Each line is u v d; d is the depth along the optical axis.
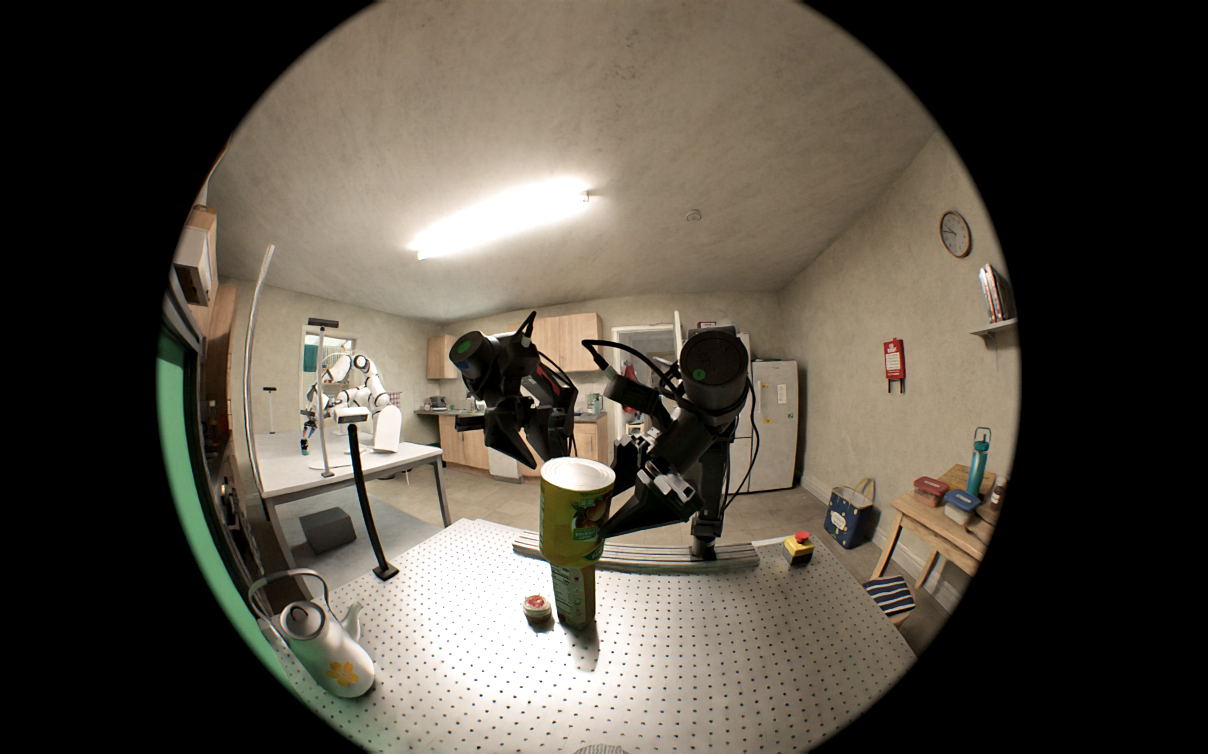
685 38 0.287
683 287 2.920
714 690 0.160
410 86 0.378
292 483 0.531
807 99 0.347
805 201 1.049
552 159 1.029
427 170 0.919
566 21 0.254
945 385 0.420
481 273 2.364
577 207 1.474
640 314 3.240
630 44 0.360
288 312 1.517
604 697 0.186
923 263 0.466
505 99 0.608
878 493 0.928
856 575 0.648
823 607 0.233
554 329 3.217
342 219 1.005
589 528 0.216
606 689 0.203
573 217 1.588
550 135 0.860
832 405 1.716
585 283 2.834
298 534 0.753
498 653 0.269
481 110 0.640
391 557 0.986
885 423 0.981
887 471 0.884
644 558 0.560
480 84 0.497
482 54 0.349
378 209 1.078
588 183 1.240
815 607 0.246
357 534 1.079
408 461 1.217
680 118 0.720
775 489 2.225
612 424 3.306
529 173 1.120
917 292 0.584
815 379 2.032
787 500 1.915
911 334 0.703
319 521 0.835
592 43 0.364
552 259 2.217
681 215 1.520
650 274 2.583
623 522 0.217
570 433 0.614
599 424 2.890
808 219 1.219
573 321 3.149
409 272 2.055
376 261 1.687
